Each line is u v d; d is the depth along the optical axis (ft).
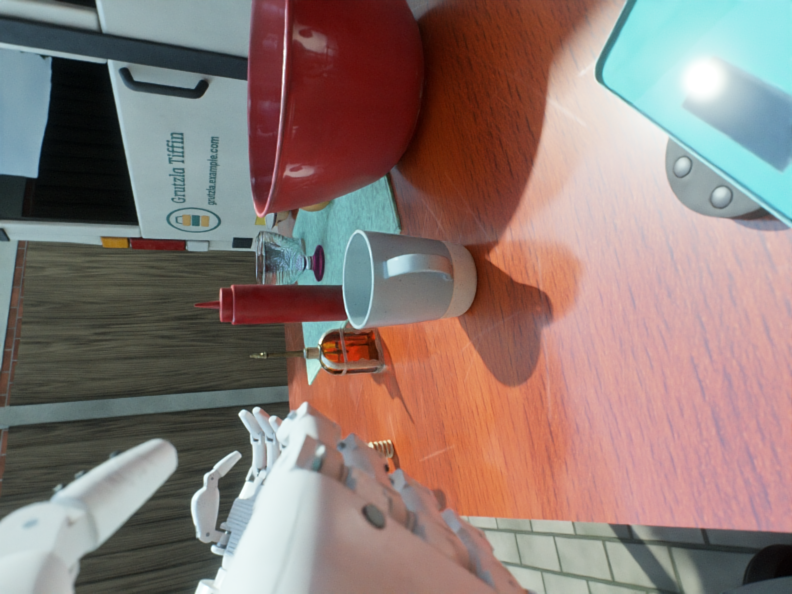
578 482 0.979
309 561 0.262
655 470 0.816
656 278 0.813
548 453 1.062
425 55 1.605
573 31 0.988
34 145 5.892
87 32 3.134
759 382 0.665
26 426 7.948
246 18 3.229
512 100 1.178
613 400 0.897
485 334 1.290
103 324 8.907
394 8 1.434
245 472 8.836
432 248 1.275
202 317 9.599
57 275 8.949
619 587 3.936
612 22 0.896
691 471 0.757
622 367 0.878
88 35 3.142
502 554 5.429
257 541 0.284
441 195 1.516
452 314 1.337
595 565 4.170
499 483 1.232
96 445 8.192
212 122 4.067
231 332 9.686
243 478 8.798
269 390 9.415
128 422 8.481
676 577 3.470
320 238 2.906
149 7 3.062
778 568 2.450
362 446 0.545
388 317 1.233
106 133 6.376
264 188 1.930
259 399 9.289
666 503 0.797
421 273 1.225
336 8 1.275
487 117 1.278
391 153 1.592
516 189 1.164
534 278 1.104
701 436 0.742
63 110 6.224
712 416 0.726
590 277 0.948
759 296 0.665
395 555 0.312
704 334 0.737
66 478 7.894
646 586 3.700
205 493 1.645
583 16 0.963
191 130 4.118
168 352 9.140
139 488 0.385
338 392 2.602
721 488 0.714
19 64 6.158
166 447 0.422
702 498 0.740
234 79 3.683
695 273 0.750
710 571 3.241
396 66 1.427
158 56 3.363
